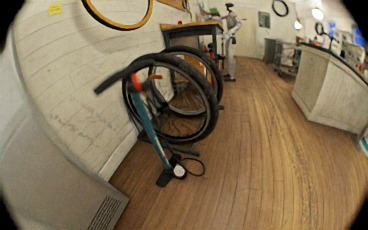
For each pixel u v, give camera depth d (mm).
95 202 308
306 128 745
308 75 751
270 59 2426
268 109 1066
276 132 811
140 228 424
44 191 112
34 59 133
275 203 409
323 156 458
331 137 528
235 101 1250
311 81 709
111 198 398
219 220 435
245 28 2840
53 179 160
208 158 757
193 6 1596
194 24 826
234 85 1586
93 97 537
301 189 390
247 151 741
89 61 448
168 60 443
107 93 630
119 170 741
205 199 545
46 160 149
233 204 489
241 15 2547
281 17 1836
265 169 601
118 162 769
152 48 943
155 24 867
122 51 650
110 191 398
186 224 443
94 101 549
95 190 321
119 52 629
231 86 1565
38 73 182
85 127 512
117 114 742
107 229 326
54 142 188
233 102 1238
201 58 680
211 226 416
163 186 625
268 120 940
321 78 518
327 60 355
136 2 552
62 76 320
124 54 676
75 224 176
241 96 1324
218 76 720
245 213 429
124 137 835
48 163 154
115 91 690
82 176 274
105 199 362
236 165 678
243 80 1720
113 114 707
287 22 1831
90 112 533
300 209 295
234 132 901
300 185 414
